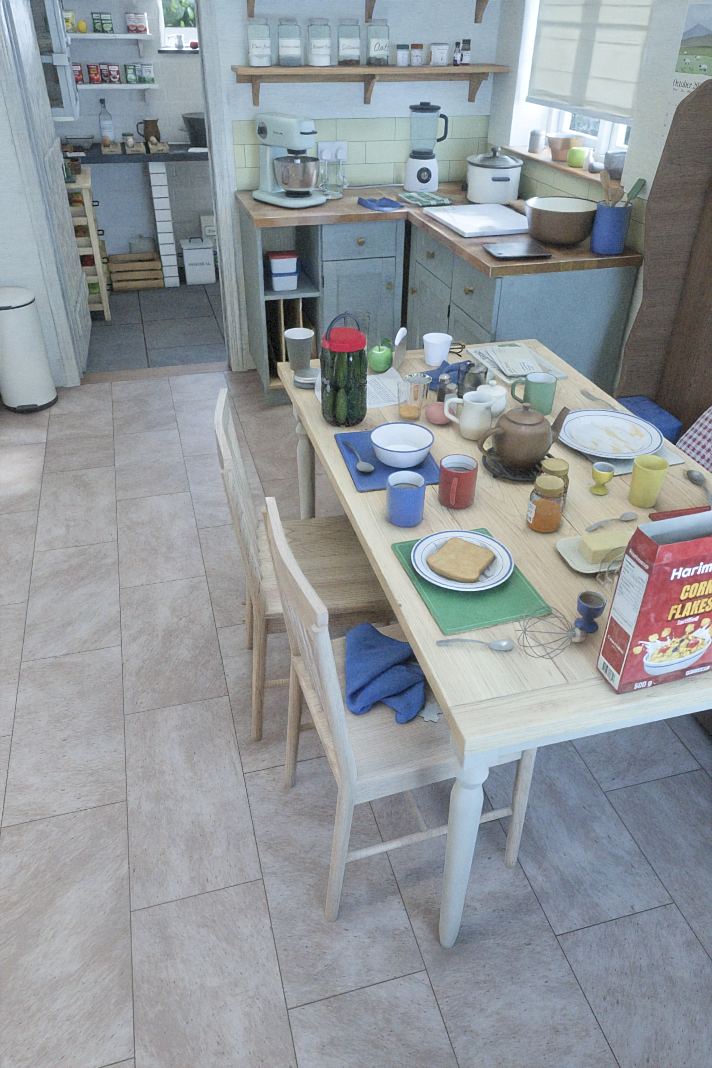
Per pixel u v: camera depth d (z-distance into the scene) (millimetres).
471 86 3796
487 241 3033
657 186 2398
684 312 2626
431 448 1949
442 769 1552
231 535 2960
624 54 2924
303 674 1712
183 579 2730
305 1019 1556
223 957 1653
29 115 3541
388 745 1550
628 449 1933
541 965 1648
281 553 1367
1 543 2900
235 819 1930
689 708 1430
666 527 1164
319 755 2096
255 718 2083
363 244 3507
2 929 1700
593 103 3148
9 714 2207
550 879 1808
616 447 1941
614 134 3325
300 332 2351
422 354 2476
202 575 2751
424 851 1863
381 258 3592
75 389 4057
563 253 2895
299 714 1867
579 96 3235
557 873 1821
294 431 3689
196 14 3448
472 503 1727
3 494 3187
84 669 2357
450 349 2452
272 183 3573
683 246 2535
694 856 1863
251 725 2181
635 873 1824
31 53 3749
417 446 1909
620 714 1245
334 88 3670
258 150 3720
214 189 3836
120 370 4281
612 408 2122
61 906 1743
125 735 2147
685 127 2320
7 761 2071
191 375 4230
